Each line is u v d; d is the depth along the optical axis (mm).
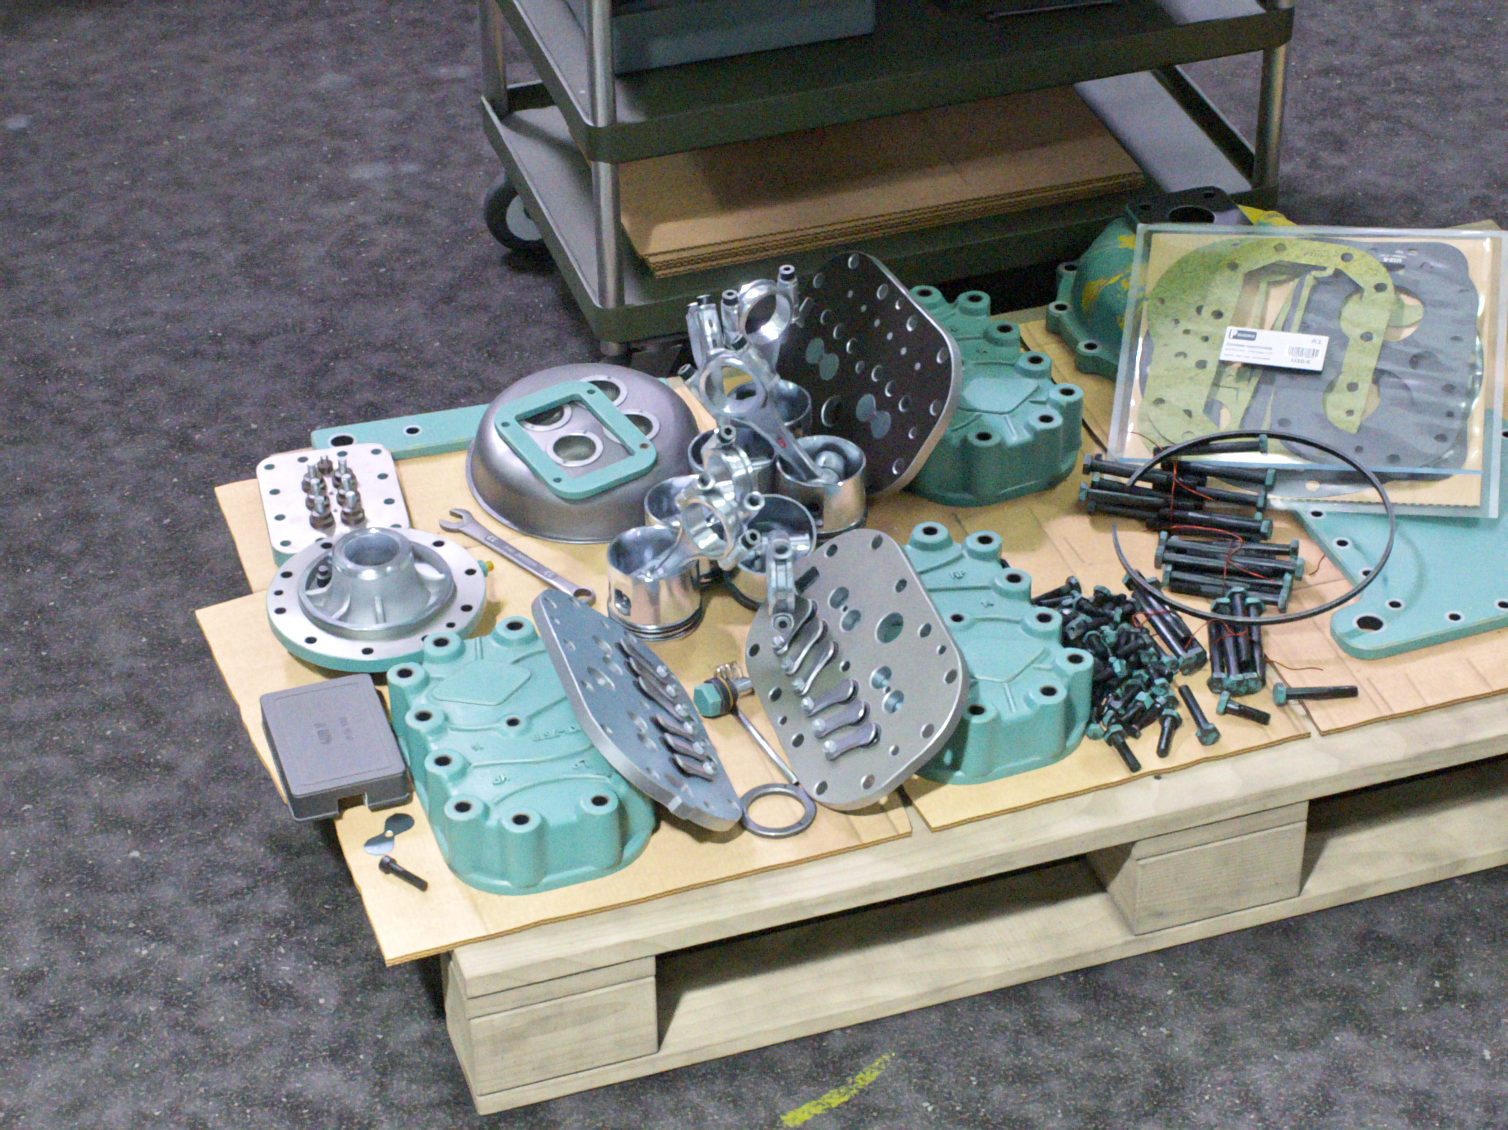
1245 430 2863
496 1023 2468
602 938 2464
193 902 2714
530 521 2850
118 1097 2541
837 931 2645
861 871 2519
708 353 2817
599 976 2477
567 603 2623
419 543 2751
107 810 2807
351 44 3885
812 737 2592
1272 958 2645
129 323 3412
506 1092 2513
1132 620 2731
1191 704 2644
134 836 2780
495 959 2448
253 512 2886
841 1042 2577
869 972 2608
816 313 2982
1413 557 2789
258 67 3843
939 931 2644
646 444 2854
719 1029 2560
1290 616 2698
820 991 2592
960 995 2609
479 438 2889
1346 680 2682
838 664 2613
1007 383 2920
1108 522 2858
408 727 2557
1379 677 2685
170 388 3315
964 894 2678
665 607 2710
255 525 2871
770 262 3202
